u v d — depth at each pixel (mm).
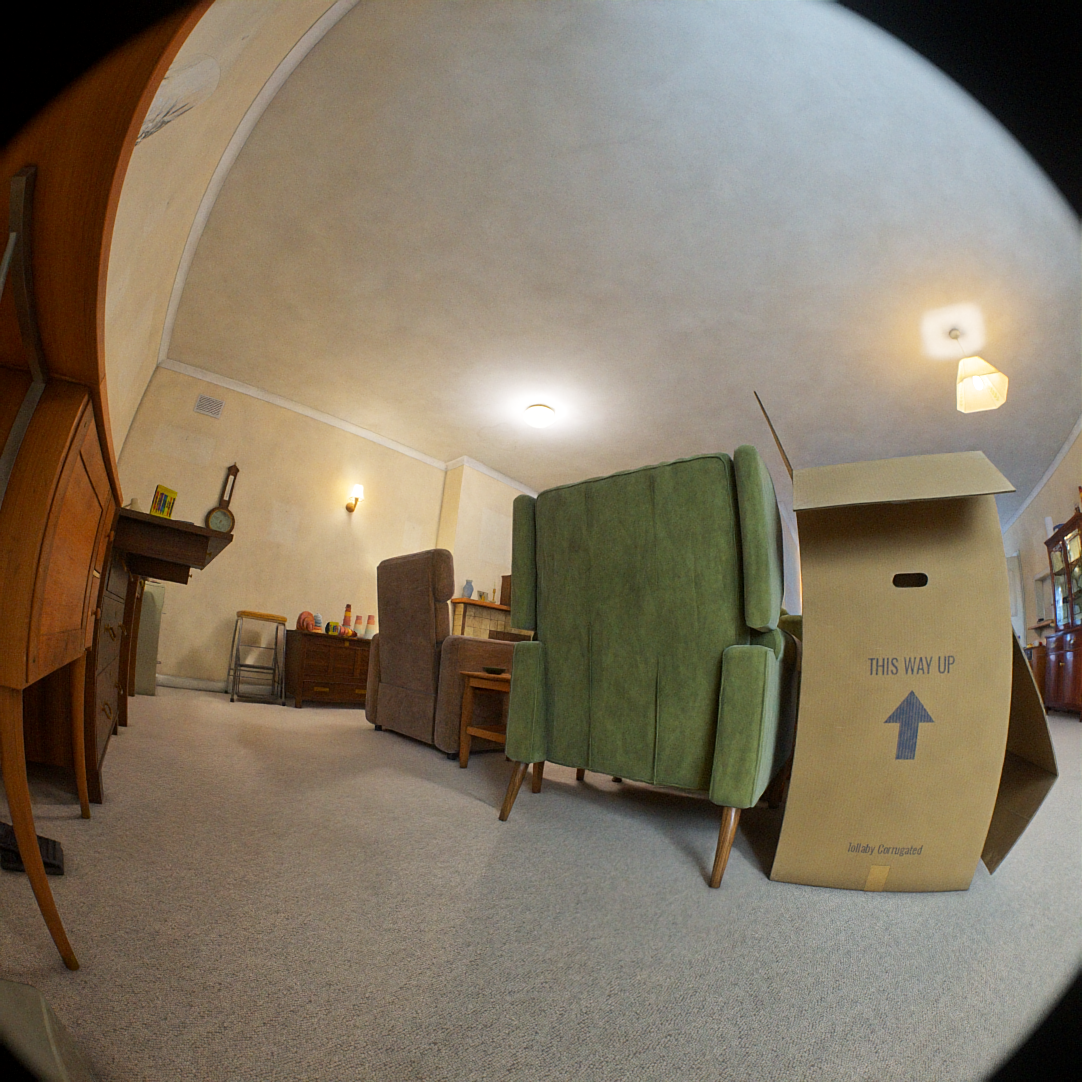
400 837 975
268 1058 203
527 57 579
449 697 1895
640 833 1102
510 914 661
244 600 2918
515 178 1235
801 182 882
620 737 1069
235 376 2685
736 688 839
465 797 1379
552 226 1512
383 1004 367
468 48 529
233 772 1180
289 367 2667
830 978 332
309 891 626
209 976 305
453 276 1890
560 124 919
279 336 2296
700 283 1721
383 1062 255
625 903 704
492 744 2034
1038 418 1263
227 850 682
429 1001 391
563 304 2070
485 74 670
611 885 788
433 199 1356
